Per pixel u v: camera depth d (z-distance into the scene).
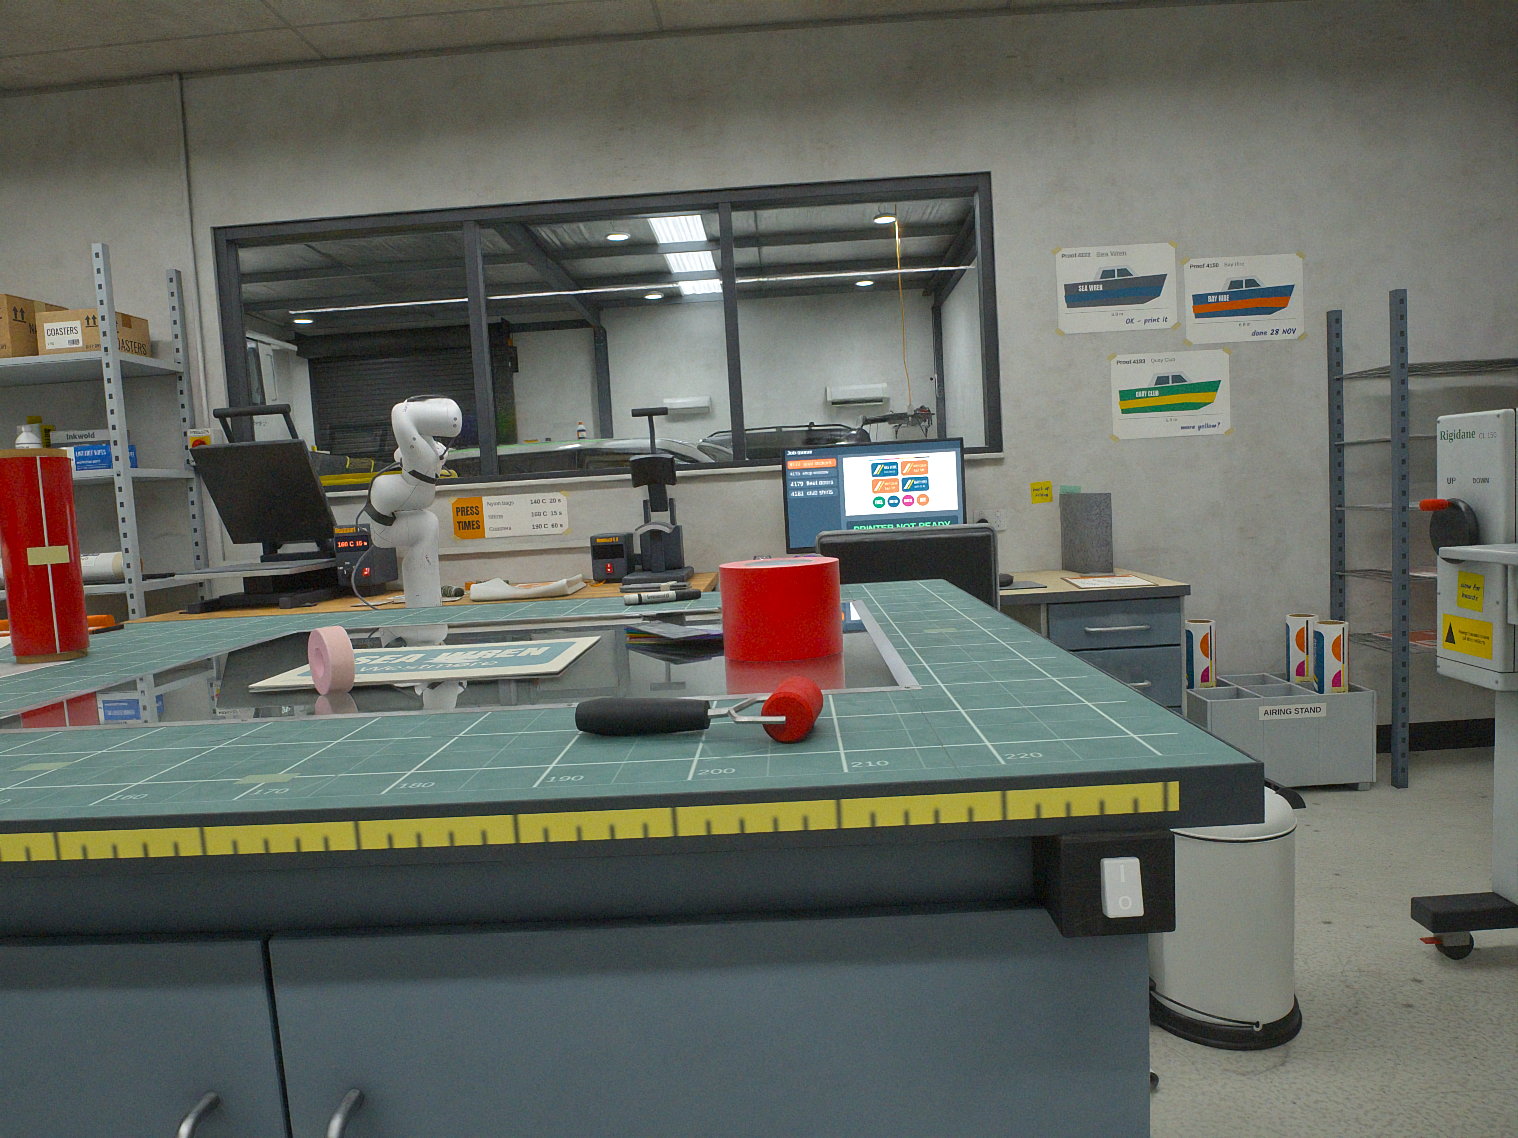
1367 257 3.322
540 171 3.364
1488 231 3.304
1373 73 3.268
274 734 0.805
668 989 0.642
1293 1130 1.523
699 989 0.641
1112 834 0.573
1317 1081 1.641
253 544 3.500
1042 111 3.307
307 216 3.395
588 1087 0.649
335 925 0.663
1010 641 1.058
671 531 3.230
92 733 0.846
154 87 3.368
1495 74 3.257
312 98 3.359
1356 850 2.613
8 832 0.596
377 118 3.360
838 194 3.367
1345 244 3.320
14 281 3.439
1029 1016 0.637
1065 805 0.578
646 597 1.638
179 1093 0.657
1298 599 3.429
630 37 3.316
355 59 3.343
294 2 2.952
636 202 3.385
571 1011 0.644
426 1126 0.654
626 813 0.585
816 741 0.688
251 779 0.668
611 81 3.332
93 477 3.070
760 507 3.446
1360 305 3.336
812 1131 0.648
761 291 17.978
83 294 3.437
